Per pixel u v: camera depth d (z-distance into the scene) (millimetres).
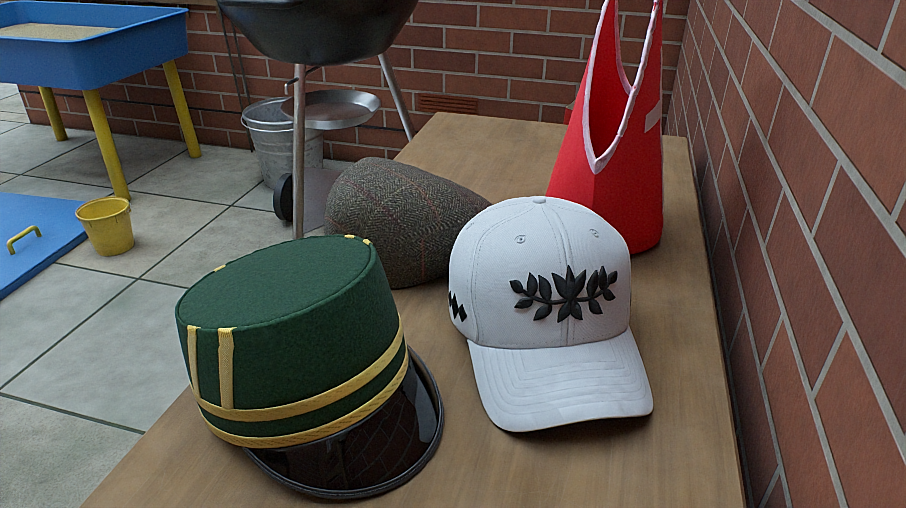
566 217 549
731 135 877
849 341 395
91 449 1128
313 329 421
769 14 749
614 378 521
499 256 533
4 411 1204
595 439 509
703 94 1207
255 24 1206
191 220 1897
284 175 1836
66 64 1717
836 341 415
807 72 567
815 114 528
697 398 550
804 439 443
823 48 531
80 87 1754
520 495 461
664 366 587
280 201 1805
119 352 1363
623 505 454
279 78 2201
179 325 445
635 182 688
